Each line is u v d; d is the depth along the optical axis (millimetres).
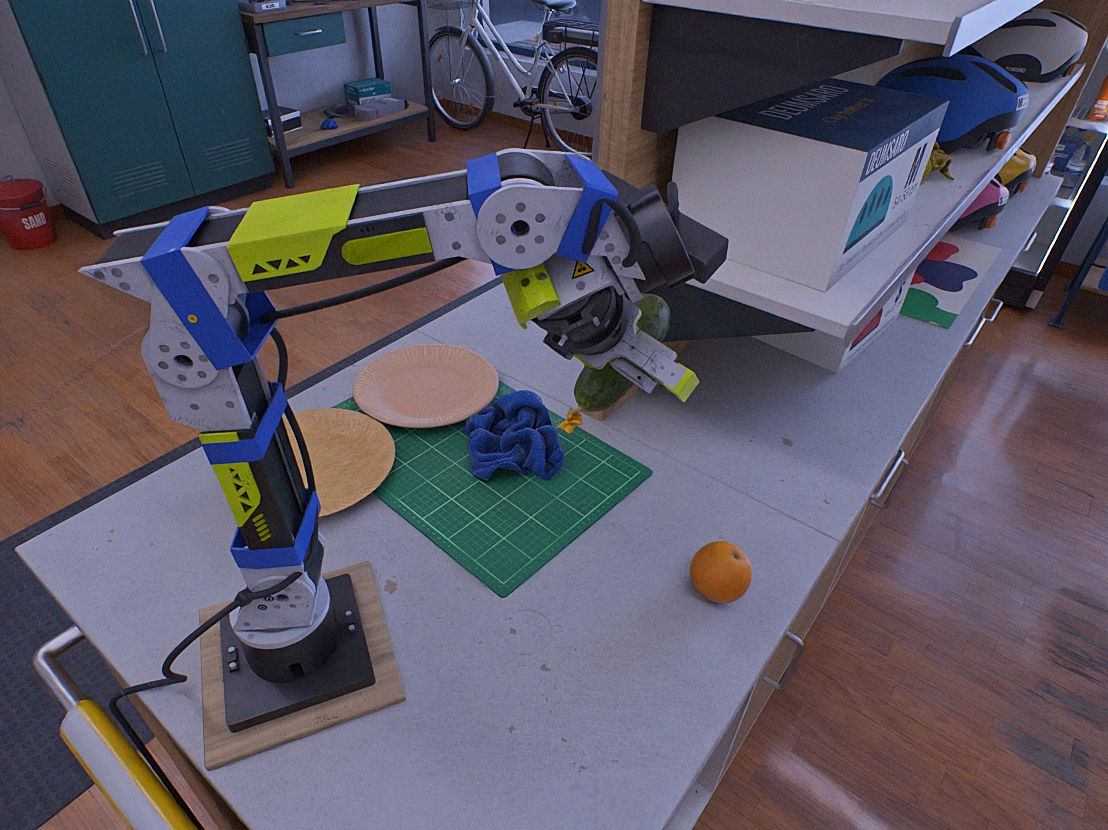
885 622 1843
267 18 3556
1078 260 3372
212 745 665
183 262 427
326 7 3778
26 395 2515
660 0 710
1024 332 3014
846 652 1770
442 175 468
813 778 1524
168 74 3375
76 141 3189
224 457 527
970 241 1621
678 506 938
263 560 605
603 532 899
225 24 3486
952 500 2204
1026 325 3060
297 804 635
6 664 1688
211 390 494
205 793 1015
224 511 913
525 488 954
